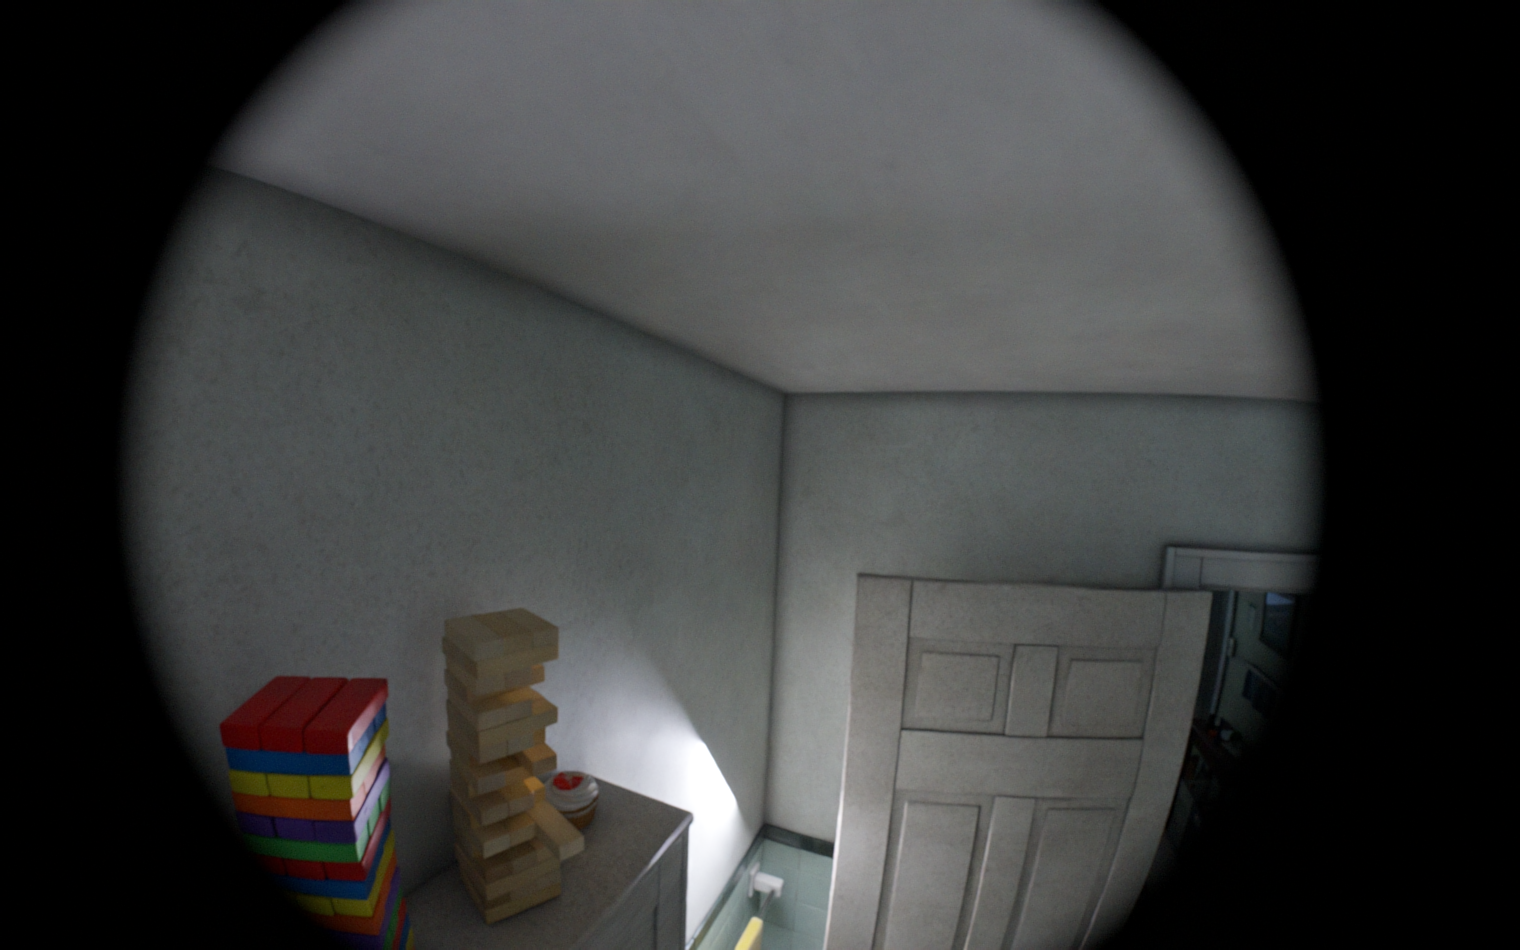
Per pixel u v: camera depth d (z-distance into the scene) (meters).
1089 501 1.114
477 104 0.256
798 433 1.394
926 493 1.262
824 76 0.232
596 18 0.199
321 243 0.362
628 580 0.770
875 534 1.313
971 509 1.220
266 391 0.336
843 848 1.097
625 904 0.481
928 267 0.470
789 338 0.778
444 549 0.485
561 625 0.641
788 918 1.408
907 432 1.279
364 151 0.294
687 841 0.603
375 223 0.400
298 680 0.308
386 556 0.430
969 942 1.051
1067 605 1.010
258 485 0.335
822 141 0.287
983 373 0.975
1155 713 0.980
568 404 0.633
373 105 0.249
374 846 0.292
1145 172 0.274
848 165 0.311
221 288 0.301
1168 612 0.974
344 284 0.382
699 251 0.462
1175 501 1.038
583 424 0.660
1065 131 0.251
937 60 0.214
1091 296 0.503
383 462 0.425
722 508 1.065
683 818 0.595
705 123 0.276
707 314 0.667
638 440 0.775
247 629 0.328
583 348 0.652
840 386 1.236
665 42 0.214
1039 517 1.158
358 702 0.291
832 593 1.360
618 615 0.751
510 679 0.427
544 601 0.612
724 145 0.297
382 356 0.418
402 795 0.441
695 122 0.275
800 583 1.396
